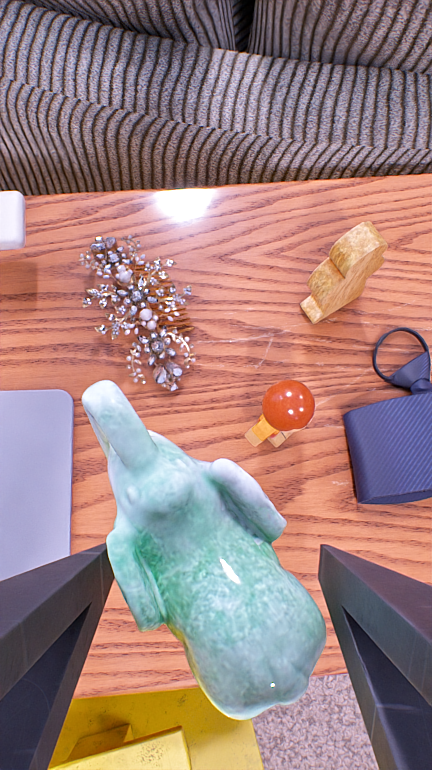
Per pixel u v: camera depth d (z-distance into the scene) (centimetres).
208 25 60.0
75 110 58.1
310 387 45.5
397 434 42.6
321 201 49.3
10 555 41.6
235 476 12.3
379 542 43.0
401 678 10.8
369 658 11.1
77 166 66.6
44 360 45.5
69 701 11.2
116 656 40.7
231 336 46.3
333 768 103.8
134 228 48.3
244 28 83.1
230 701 11.5
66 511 42.4
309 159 58.4
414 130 56.0
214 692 11.7
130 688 40.2
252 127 56.4
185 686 40.4
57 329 46.1
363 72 56.5
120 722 103.5
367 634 11.6
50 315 46.3
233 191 49.3
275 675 11.2
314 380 45.7
